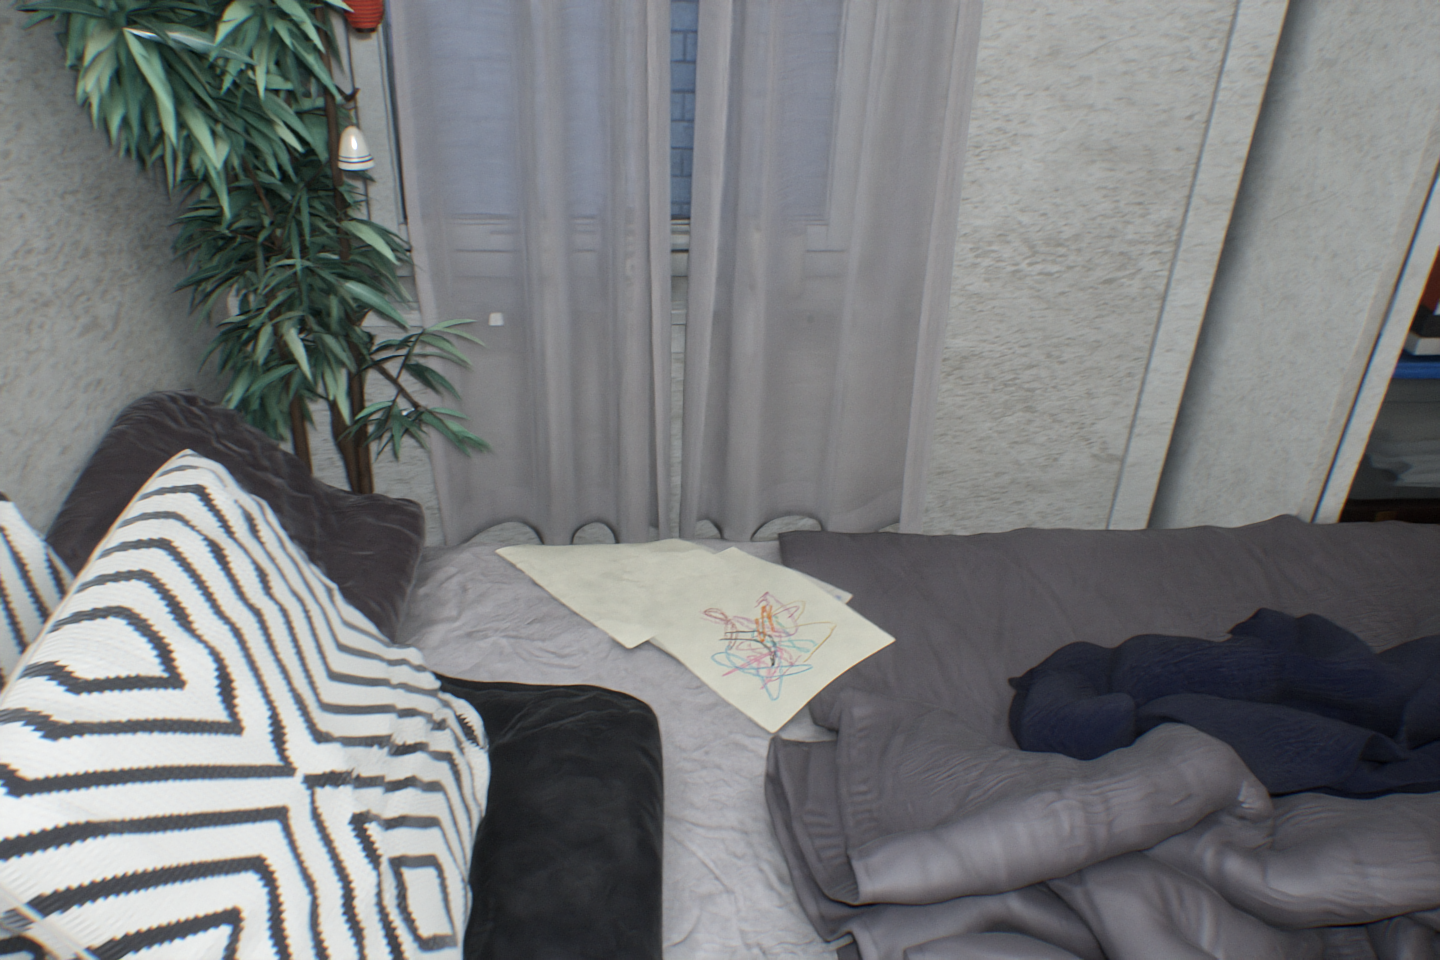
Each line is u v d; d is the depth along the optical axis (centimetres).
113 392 134.4
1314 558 160.2
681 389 192.7
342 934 78.3
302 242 153.7
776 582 153.3
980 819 99.7
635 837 106.1
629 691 137.8
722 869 117.2
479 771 105.1
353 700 91.1
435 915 87.6
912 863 98.1
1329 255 172.0
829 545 159.0
